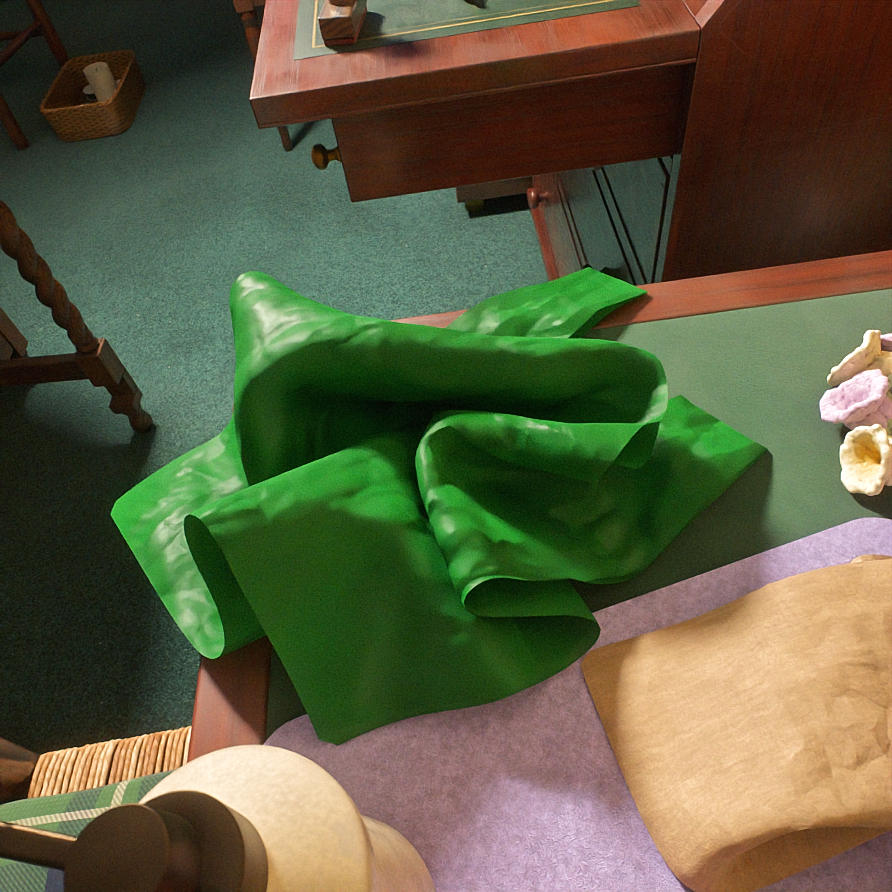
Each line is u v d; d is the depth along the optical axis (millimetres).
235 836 143
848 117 561
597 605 332
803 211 627
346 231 1685
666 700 293
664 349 422
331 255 1637
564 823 276
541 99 553
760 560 332
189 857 129
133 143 2045
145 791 475
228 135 2012
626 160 599
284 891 153
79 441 1380
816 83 537
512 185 1597
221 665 335
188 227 1766
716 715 280
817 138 573
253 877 144
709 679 293
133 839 125
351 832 169
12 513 1293
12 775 527
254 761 179
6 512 1296
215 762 180
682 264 663
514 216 1647
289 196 1798
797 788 242
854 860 259
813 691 270
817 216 632
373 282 1564
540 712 302
